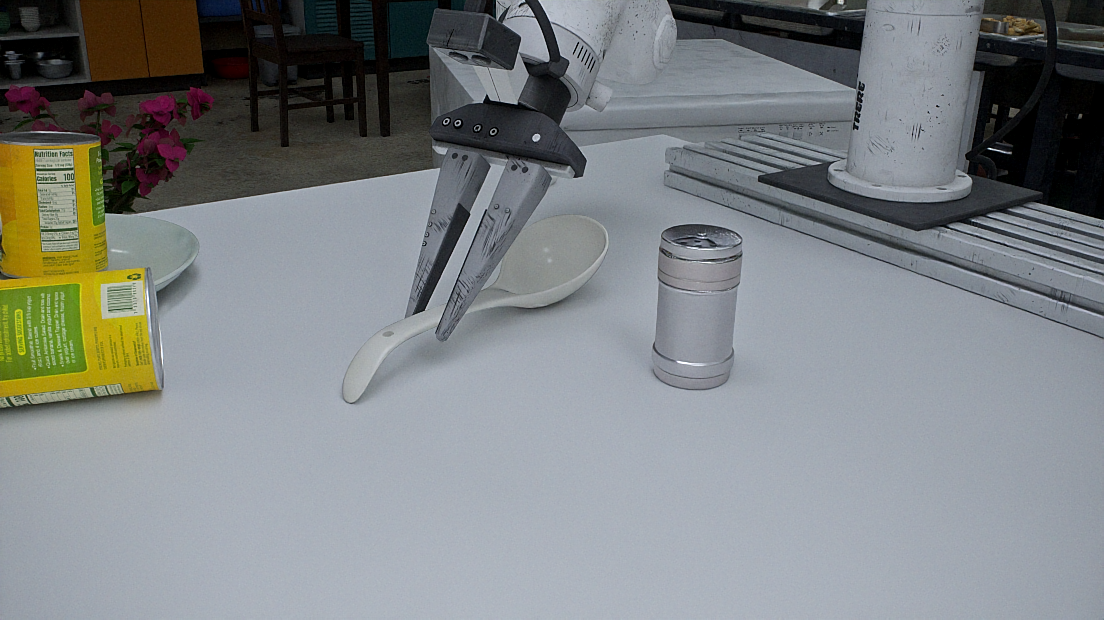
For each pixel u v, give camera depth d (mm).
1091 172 2128
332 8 6386
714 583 472
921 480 558
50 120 5308
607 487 546
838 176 928
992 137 959
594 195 1061
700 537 506
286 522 512
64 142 758
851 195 908
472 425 606
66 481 543
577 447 585
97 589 461
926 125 878
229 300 780
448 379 662
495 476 555
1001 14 2240
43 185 750
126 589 461
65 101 5762
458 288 671
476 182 707
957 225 851
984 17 2259
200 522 510
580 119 1463
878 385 664
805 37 2763
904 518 524
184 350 696
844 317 769
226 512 519
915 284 836
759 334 737
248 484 543
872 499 540
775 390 655
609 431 602
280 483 545
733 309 645
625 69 784
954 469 569
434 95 1968
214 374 663
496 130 692
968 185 908
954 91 872
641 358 696
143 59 5871
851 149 931
